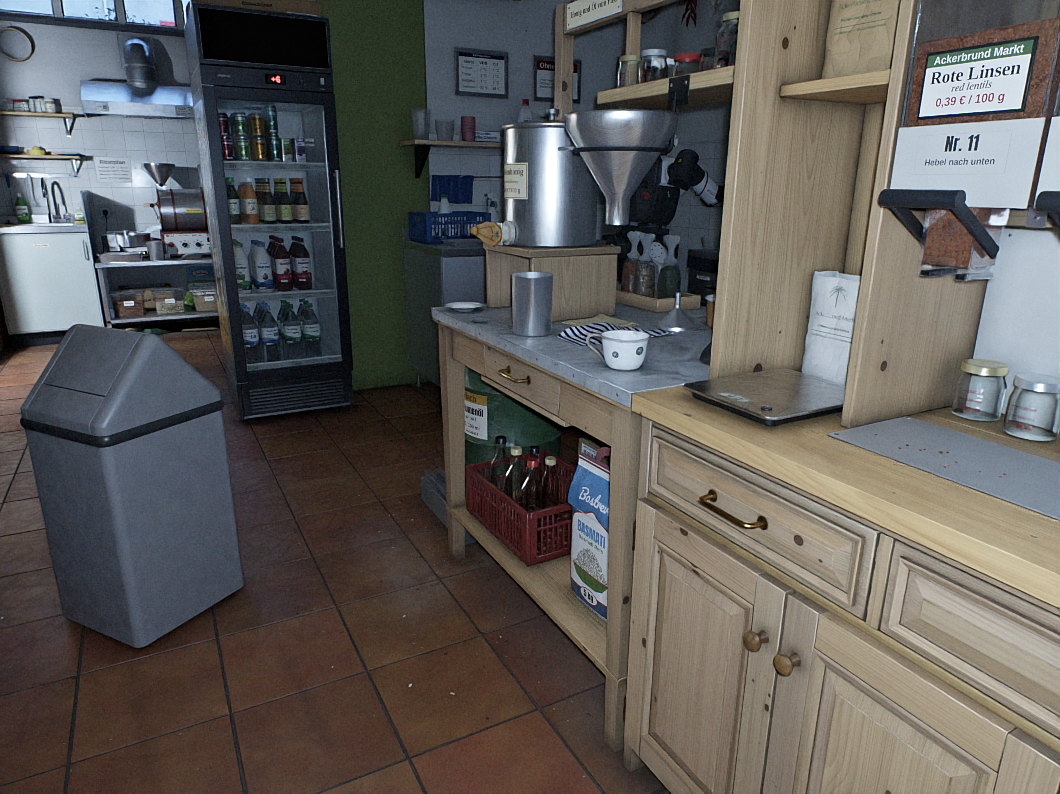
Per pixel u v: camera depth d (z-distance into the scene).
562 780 1.513
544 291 1.747
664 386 1.346
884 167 1.008
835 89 1.146
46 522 1.947
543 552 2.027
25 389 4.315
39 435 1.848
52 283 5.350
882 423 1.137
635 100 1.740
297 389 3.785
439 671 1.848
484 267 3.837
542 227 1.931
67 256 5.351
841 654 0.954
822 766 1.014
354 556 2.414
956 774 0.830
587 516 1.708
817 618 0.983
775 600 1.050
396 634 1.998
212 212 3.555
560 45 2.121
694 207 4.812
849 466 0.968
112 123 5.807
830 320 1.371
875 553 0.916
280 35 3.293
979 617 0.797
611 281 2.030
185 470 1.953
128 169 5.938
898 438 1.070
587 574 1.744
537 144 1.872
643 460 1.335
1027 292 1.139
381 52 3.896
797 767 1.054
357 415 3.880
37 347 5.405
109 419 1.738
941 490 0.893
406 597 2.177
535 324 1.764
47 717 1.679
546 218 1.922
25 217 5.607
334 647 1.940
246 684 1.795
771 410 1.128
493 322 1.956
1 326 5.401
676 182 3.156
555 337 1.770
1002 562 0.747
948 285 1.143
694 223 4.833
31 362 4.958
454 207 4.322
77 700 1.739
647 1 1.760
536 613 2.101
